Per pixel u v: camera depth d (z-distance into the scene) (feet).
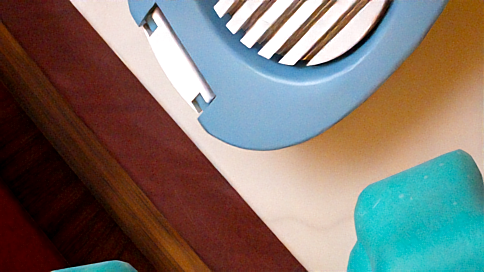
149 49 0.857
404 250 0.197
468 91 0.686
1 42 2.433
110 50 2.052
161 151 2.089
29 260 1.906
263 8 0.678
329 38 0.656
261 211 0.860
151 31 0.720
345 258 0.825
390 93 0.728
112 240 2.398
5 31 2.404
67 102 2.219
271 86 0.658
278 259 2.019
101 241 2.366
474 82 0.680
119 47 0.878
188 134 0.875
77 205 2.394
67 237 2.286
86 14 0.886
